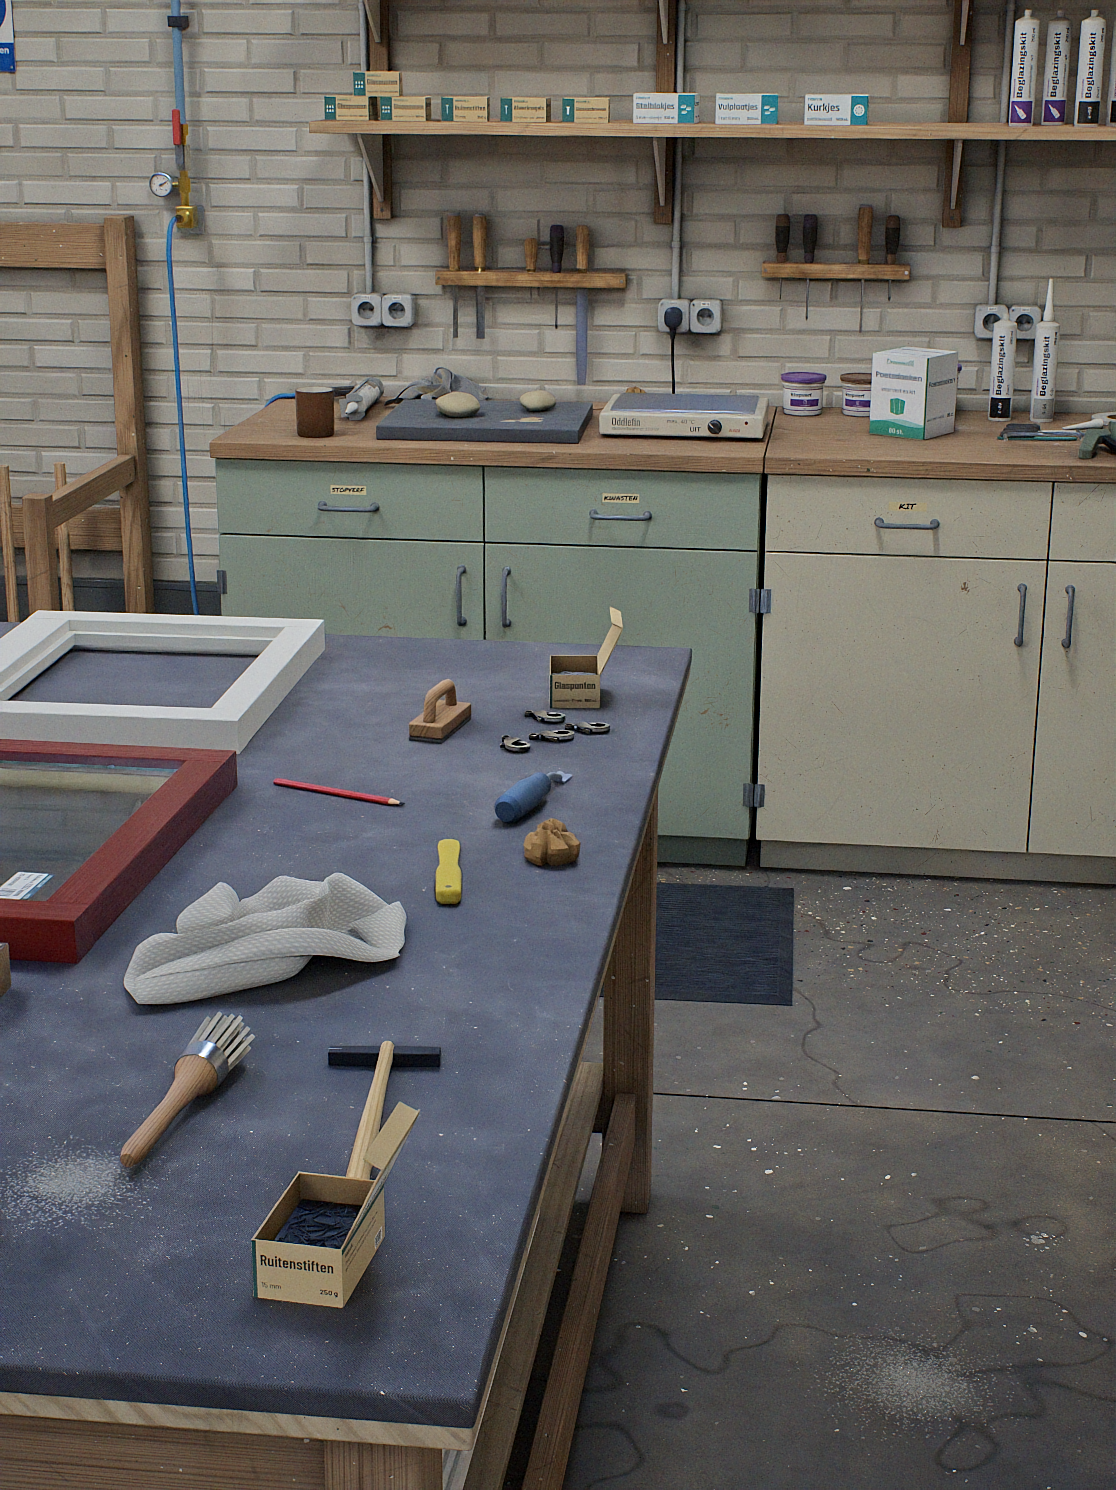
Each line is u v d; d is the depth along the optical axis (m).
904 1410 2.942
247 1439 1.569
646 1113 3.373
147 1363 1.504
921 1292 3.217
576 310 5.098
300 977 2.117
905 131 4.654
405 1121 1.601
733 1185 3.511
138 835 2.360
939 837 4.720
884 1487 2.787
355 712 2.943
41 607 4.757
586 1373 3.018
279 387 5.273
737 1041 4.012
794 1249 3.328
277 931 2.083
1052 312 4.870
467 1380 1.487
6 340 5.326
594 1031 4.049
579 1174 3.102
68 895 2.196
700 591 4.627
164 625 3.211
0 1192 1.725
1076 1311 3.172
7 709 2.795
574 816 2.556
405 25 4.992
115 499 5.407
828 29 4.882
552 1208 2.996
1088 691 4.586
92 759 2.621
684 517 4.586
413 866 2.400
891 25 4.863
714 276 5.072
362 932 2.199
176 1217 1.689
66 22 5.085
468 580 4.684
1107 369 5.023
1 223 5.195
